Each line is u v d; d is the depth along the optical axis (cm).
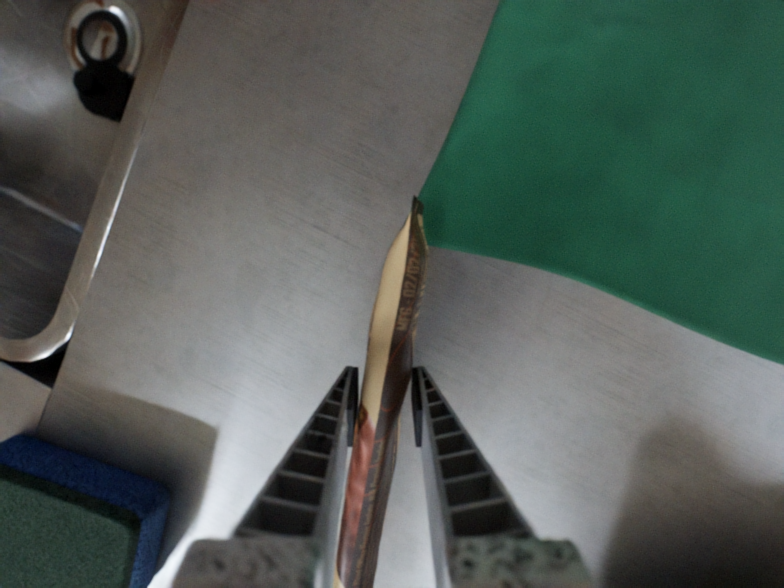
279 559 7.9
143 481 22.8
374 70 19.1
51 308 28.0
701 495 20.1
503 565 7.9
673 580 20.8
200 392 22.3
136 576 21.9
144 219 21.3
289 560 7.9
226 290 21.4
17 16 40.0
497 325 20.1
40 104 40.9
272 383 21.8
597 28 17.8
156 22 20.0
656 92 17.9
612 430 20.1
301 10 19.1
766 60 17.3
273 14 19.3
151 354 22.3
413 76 19.0
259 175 20.4
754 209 18.1
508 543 8.3
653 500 20.4
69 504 20.4
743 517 20.0
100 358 22.7
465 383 20.6
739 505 19.9
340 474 12.9
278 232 20.6
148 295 21.9
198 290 21.5
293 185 20.3
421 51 18.8
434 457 11.7
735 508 20.0
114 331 22.4
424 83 19.0
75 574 20.9
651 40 17.6
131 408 22.9
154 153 20.8
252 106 20.0
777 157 17.7
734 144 17.8
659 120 18.0
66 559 20.8
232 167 20.5
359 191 19.9
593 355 19.7
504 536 9.0
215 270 21.3
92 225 21.8
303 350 21.3
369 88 19.3
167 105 20.4
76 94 40.4
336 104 19.5
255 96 19.9
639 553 20.8
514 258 19.4
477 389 20.6
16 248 33.2
